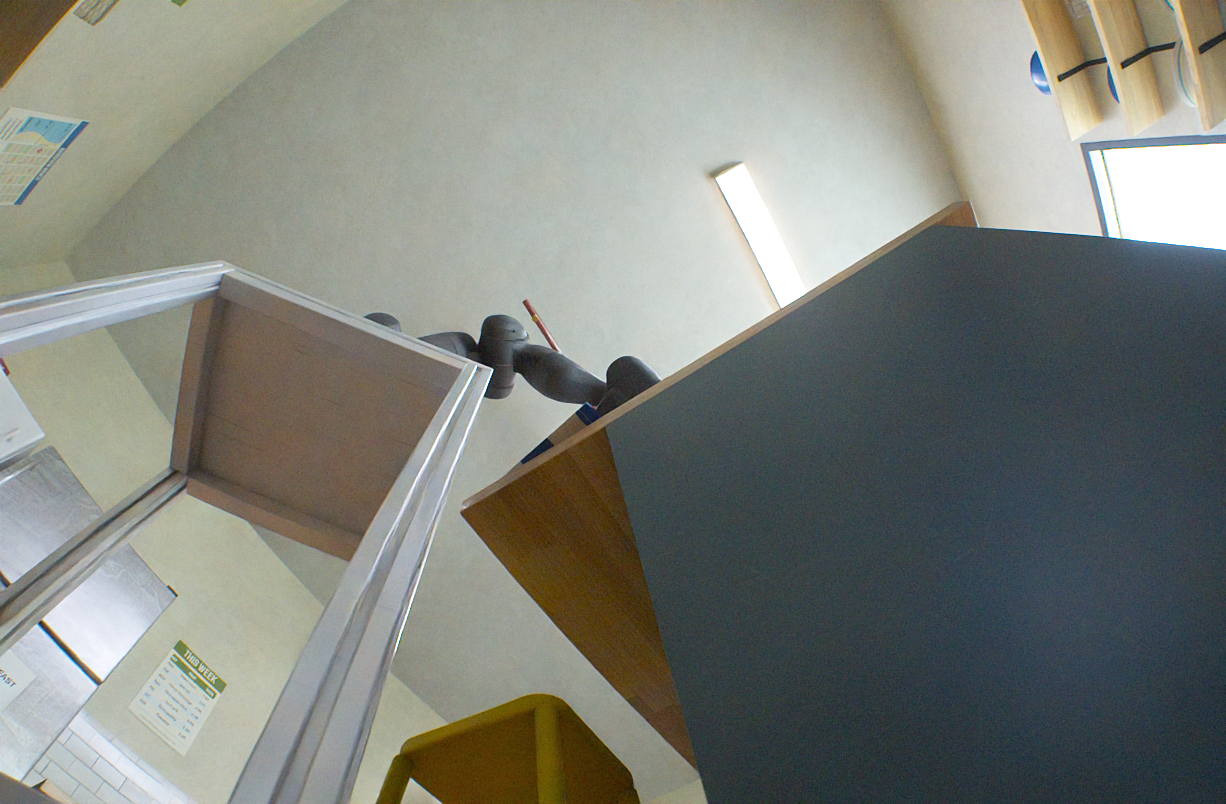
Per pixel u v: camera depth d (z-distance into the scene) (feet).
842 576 1.059
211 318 2.195
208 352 2.272
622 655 2.992
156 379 9.041
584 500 2.654
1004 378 1.253
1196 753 0.415
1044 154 7.305
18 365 6.282
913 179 9.821
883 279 2.225
